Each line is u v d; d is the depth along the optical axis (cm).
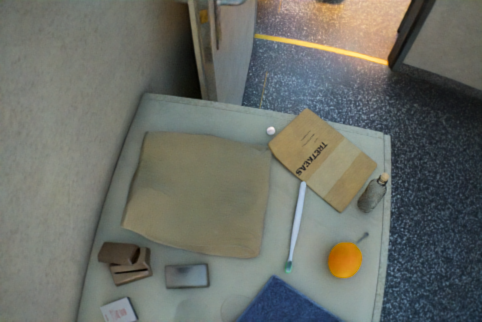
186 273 56.2
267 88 182.2
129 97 66.7
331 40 201.2
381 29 210.1
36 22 30.8
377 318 54.3
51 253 43.7
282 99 179.4
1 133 29.6
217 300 55.6
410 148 169.4
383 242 60.8
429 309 132.2
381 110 179.2
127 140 68.4
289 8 213.7
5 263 31.6
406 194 158.0
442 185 160.5
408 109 180.6
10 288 32.3
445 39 153.8
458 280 137.8
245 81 180.1
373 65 193.8
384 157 68.7
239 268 58.2
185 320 53.7
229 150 65.5
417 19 148.6
